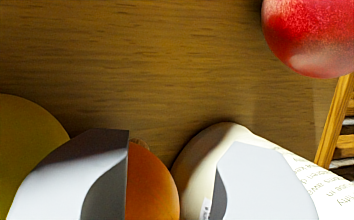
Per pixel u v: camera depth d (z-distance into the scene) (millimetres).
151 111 367
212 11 371
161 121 374
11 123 258
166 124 378
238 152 231
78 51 324
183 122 386
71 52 321
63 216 184
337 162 1308
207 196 372
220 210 211
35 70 312
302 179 355
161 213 307
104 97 343
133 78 351
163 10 349
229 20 382
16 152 254
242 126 410
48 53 313
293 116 451
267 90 424
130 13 336
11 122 259
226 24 382
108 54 336
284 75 430
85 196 194
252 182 210
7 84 305
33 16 302
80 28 320
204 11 368
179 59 368
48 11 306
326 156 952
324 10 351
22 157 254
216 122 404
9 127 257
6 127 257
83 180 200
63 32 315
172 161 390
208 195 372
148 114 366
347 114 1435
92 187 200
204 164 380
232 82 401
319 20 353
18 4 296
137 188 302
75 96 331
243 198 199
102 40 331
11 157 252
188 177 383
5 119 259
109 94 345
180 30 361
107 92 343
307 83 449
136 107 359
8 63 302
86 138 231
